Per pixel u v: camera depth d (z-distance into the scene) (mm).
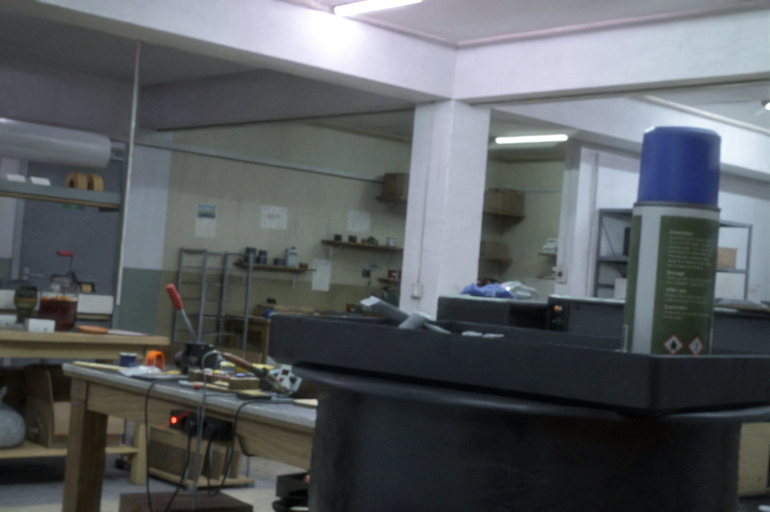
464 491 600
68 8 5495
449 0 6203
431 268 7239
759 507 2006
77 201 6664
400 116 10611
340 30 6591
